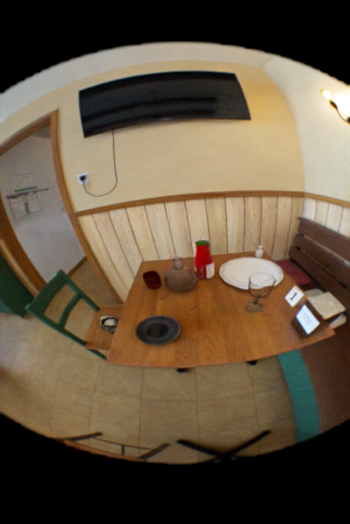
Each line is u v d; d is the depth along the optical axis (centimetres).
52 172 173.2
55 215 195.3
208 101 48.2
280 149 73.6
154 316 51.9
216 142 74.6
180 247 118.6
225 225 108.6
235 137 71.6
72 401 43.2
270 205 99.0
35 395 34.4
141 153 78.9
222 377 71.3
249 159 80.6
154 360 36.2
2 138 44.1
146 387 67.1
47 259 175.4
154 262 92.7
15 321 118.8
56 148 68.0
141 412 44.7
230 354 35.7
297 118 50.4
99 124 56.6
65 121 54.9
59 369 72.3
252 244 117.4
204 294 62.7
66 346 98.4
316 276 85.7
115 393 59.6
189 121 65.4
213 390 61.8
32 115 39.2
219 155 80.1
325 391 20.4
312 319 32.5
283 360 64.9
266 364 74.1
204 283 69.5
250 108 54.7
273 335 38.8
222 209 101.8
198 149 78.0
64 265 208.9
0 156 70.2
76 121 57.1
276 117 56.7
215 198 97.4
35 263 153.0
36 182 146.5
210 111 54.3
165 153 79.6
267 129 64.9
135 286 72.6
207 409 46.5
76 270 233.4
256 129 66.1
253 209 101.2
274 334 39.1
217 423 32.8
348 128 22.8
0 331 96.1
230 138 72.3
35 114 39.7
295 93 27.1
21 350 80.5
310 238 99.3
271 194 92.6
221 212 103.0
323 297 34.1
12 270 134.6
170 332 44.9
